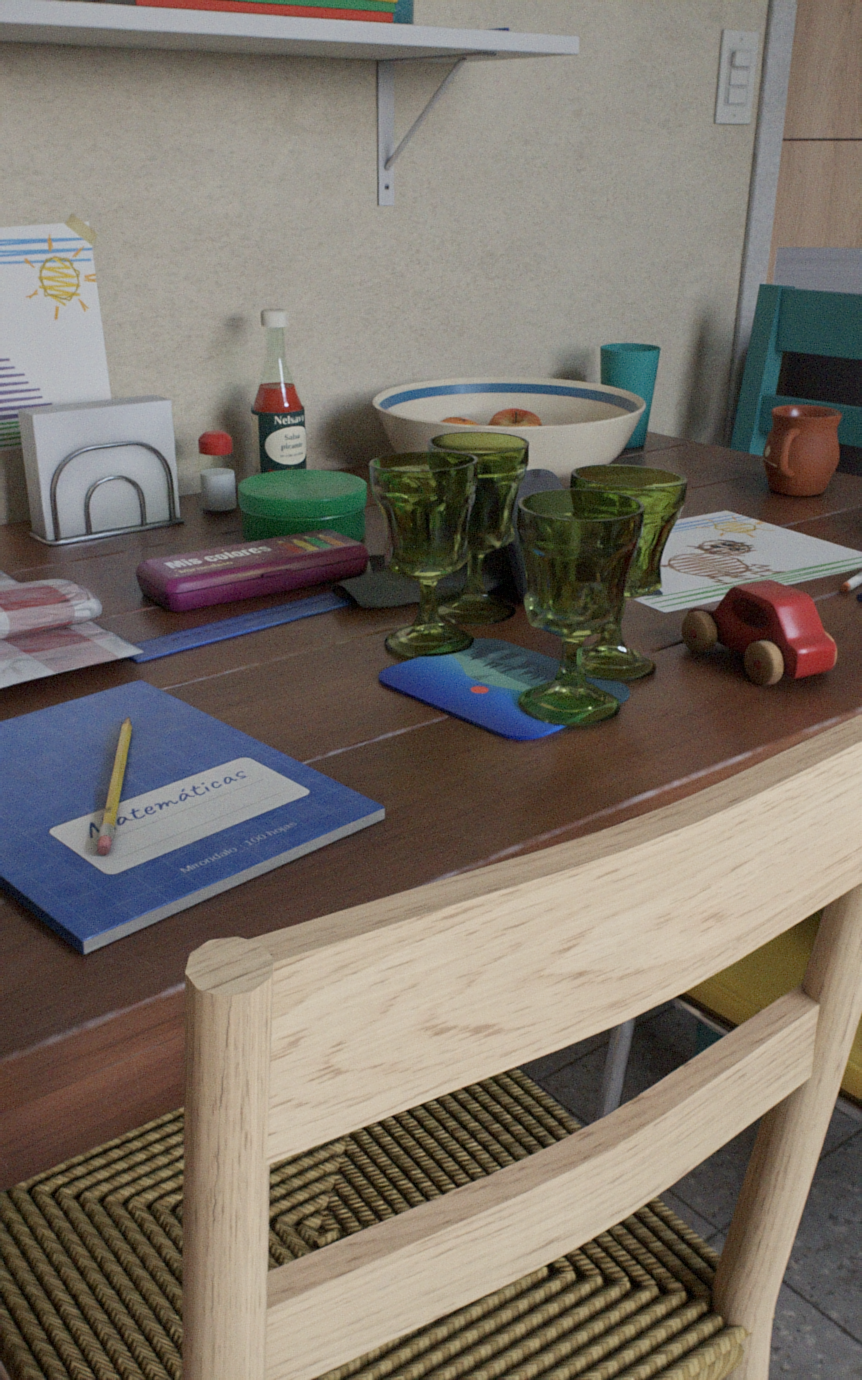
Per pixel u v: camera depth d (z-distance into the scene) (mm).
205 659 985
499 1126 932
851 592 1136
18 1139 645
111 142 1295
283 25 1144
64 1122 659
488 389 1590
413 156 1514
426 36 1235
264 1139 430
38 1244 842
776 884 549
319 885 683
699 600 1115
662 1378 744
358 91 1444
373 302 1542
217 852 698
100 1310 789
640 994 509
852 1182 1492
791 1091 675
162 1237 845
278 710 896
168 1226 854
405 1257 521
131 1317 790
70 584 1012
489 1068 476
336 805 747
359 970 428
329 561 1148
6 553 1238
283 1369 507
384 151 1483
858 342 1682
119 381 1377
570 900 468
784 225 2864
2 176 1242
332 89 1424
